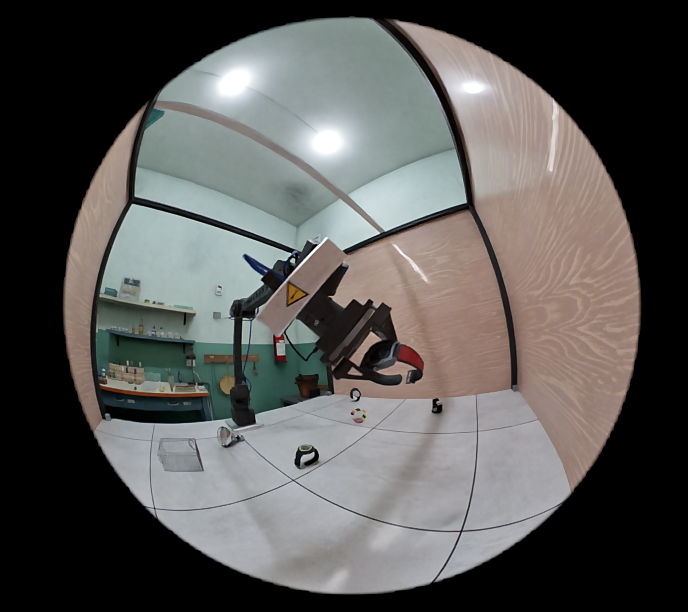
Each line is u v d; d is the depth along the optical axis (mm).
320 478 310
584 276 104
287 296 135
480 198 593
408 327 994
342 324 233
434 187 1630
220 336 1671
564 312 189
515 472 138
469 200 764
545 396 253
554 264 204
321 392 2035
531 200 209
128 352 673
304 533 114
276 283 140
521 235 340
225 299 1807
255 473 289
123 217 237
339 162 1811
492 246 713
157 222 1033
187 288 1409
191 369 1283
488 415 460
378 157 1757
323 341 225
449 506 144
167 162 819
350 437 554
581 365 111
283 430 610
